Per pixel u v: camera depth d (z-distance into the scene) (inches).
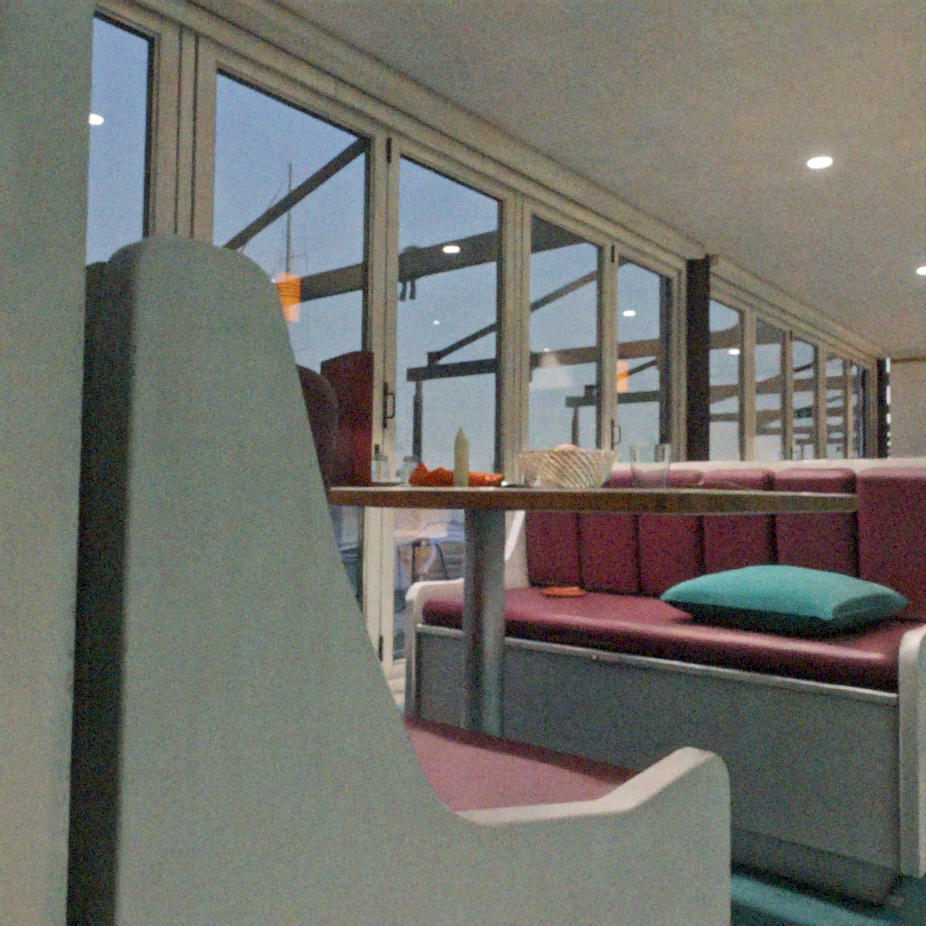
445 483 57.52
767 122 132.32
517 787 30.43
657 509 36.41
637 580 91.67
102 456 13.78
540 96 124.65
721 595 68.51
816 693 61.18
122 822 13.06
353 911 16.72
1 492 10.66
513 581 99.07
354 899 16.75
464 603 59.14
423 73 118.28
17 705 10.74
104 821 13.27
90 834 13.54
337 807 16.44
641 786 27.24
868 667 58.51
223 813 14.45
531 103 126.90
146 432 13.46
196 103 98.90
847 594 65.23
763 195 164.13
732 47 110.47
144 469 13.43
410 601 86.06
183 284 14.03
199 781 14.10
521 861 21.12
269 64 105.84
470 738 36.50
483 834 19.96
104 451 13.75
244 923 14.74
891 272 218.30
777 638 63.77
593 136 138.24
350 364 54.20
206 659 14.24
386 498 46.92
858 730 59.20
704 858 29.55
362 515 120.25
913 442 326.85
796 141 139.20
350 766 16.73
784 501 44.52
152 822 13.43
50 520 11.11
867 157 145.34
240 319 14.89
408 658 85.88
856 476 77.99
